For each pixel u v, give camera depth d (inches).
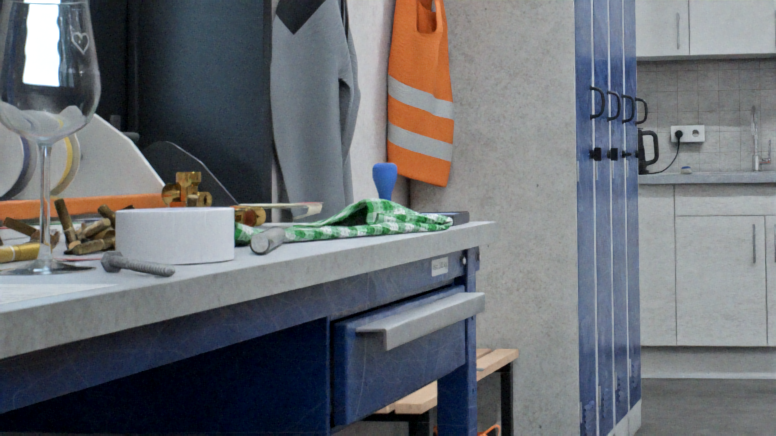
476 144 169.84
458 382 77.64
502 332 168.26
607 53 190.52
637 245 211.70
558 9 169.18
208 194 72.65
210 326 47.67
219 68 130.67
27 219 63.35
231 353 59.51
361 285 61.97
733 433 205.13
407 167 162.24
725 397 235.90
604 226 185.39
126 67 131.43
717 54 267.14
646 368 258.38
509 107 169.47
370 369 61.91
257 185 129.58
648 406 228.46
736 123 278.18
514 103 169.41
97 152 76.20
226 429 59.38
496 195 169.18
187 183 72.44
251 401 59.28
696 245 255.58
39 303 36.46
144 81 131.68
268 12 131.43
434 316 66.63
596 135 181.33
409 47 162.38
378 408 62.86
